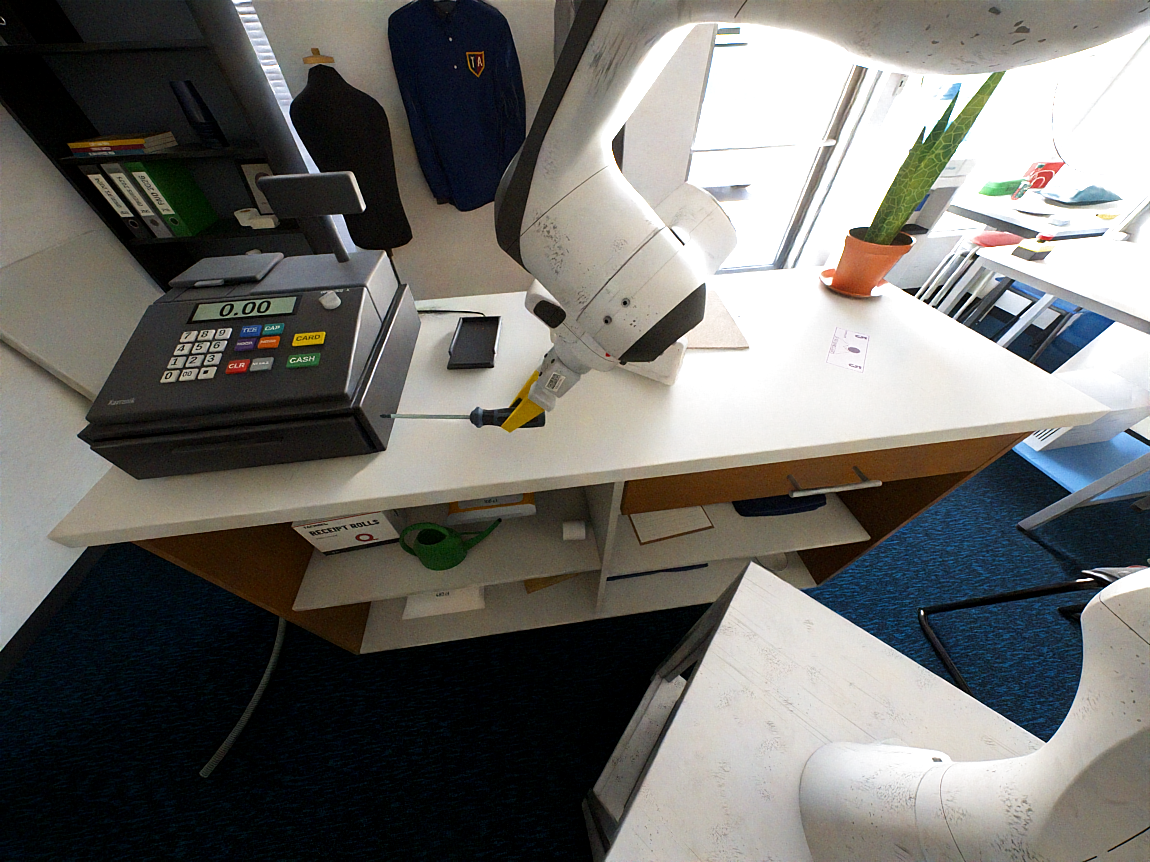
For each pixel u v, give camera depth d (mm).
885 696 411
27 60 1329
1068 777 177
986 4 82
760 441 548
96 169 1428
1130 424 1365
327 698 1110
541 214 237
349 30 1470
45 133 1358
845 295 855
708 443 549
